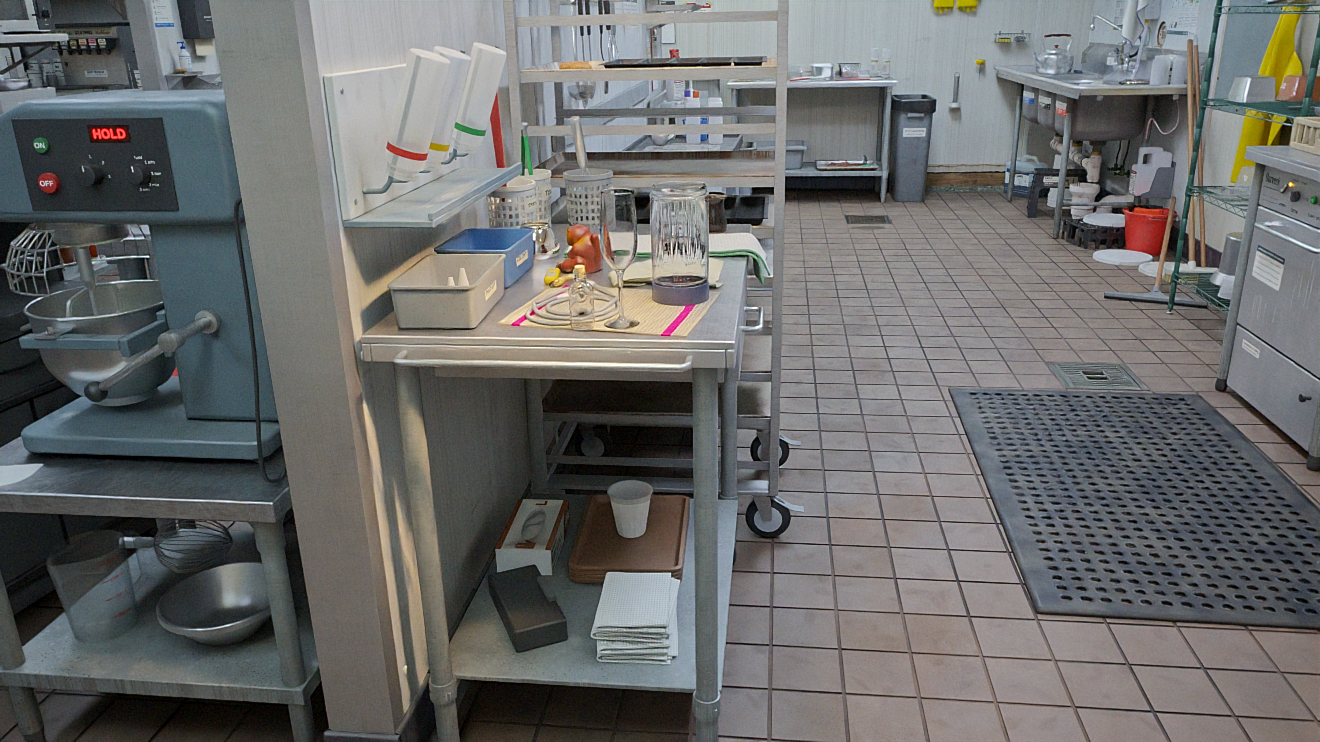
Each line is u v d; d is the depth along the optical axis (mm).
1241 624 2286
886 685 2114
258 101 1424
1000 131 7703
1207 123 5326
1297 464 3077
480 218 2262
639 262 1873
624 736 1983
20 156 1715
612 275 1821
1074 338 4303
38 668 1912
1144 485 2942
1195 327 4404
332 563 1683
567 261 1913
